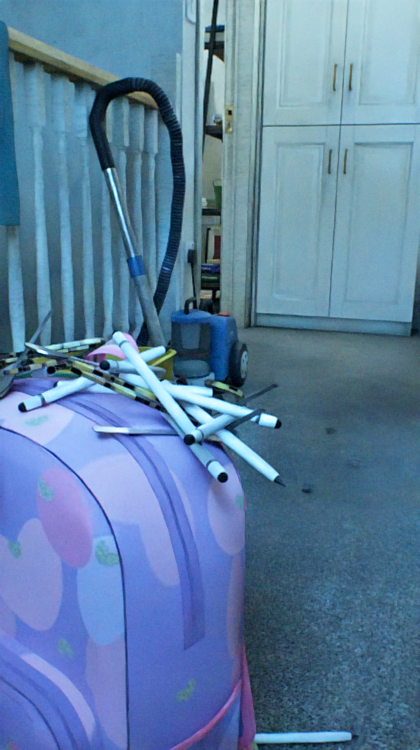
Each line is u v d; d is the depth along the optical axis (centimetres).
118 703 46.3
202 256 525.8
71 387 53.2
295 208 314.7
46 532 47.4
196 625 48.7
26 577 50.2
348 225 309.4
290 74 301.4
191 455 51.3
